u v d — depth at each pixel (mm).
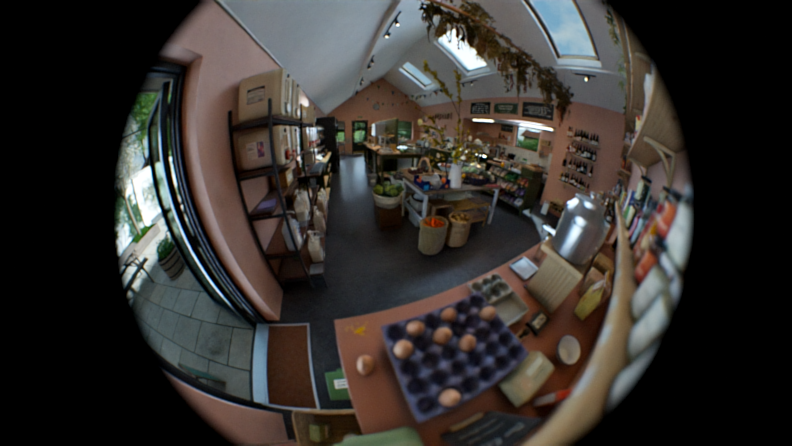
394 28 2112
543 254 702
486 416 139
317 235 2004
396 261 1991
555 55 1501
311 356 853
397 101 9158
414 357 276
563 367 183
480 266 1913
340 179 4935
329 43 1532
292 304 1259
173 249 765
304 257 1619
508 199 3466
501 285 536
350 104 8312
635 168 516
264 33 523
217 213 589
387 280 1715
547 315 386
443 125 8058
